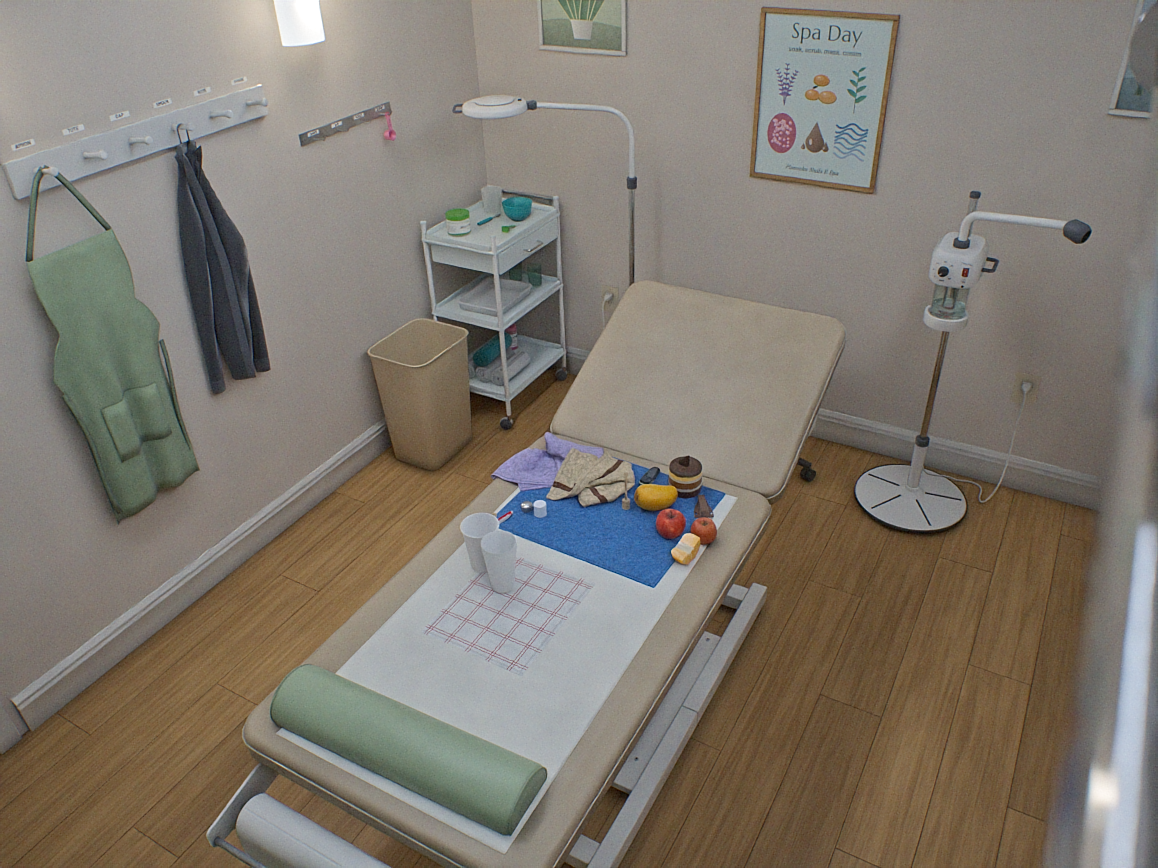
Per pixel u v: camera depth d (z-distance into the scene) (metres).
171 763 2.487
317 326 3.225
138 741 2.552
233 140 2.705
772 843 2.237
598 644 1.904
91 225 2.378
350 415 3.509
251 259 2.884
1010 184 2.873
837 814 2.296
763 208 3.337
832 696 2.610
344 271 3.274
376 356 3.368
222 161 2.690
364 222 3.300
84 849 2.274
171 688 2.711
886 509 3.259
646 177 3.514
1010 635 2.779
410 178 3.460
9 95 2.110
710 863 2.199
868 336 3.387
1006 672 2.659
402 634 1.945
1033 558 3.064
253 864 1.661
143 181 2.479
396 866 2.218
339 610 2.968
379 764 1.634
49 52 2.165
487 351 3.799
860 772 2.396
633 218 3.339
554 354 4.014
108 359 2.446
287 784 2.422
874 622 2.846
